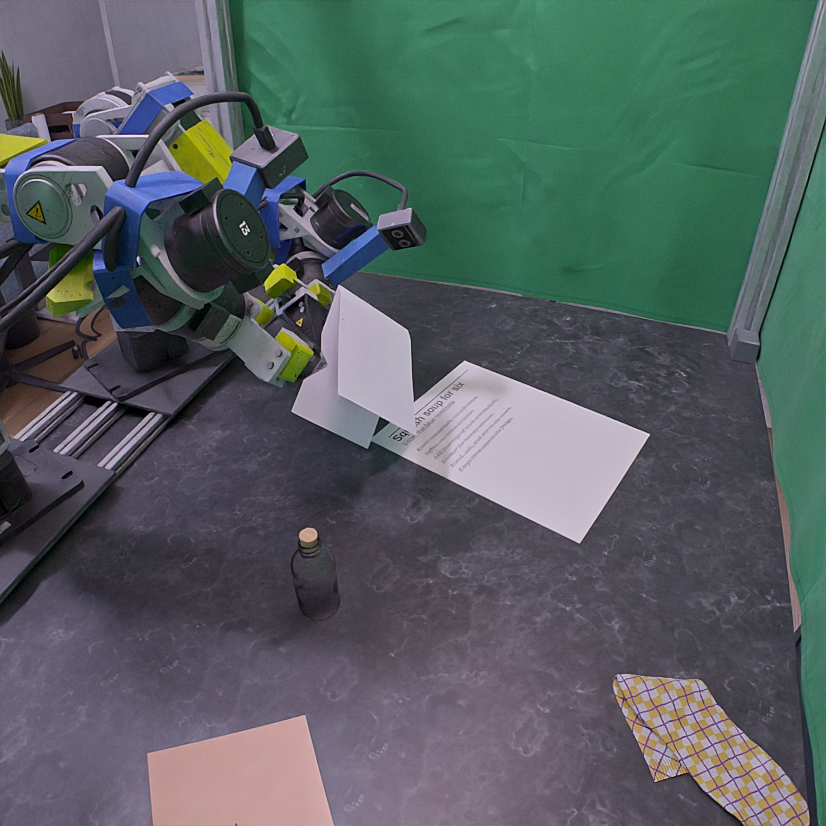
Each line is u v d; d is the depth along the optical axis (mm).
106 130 632
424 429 778
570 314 1004
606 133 850
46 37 2688
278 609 577
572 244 971
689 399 821
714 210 854
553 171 909
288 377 472
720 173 819
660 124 812
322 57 921
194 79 2549
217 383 867
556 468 719
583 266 988
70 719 484
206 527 658
